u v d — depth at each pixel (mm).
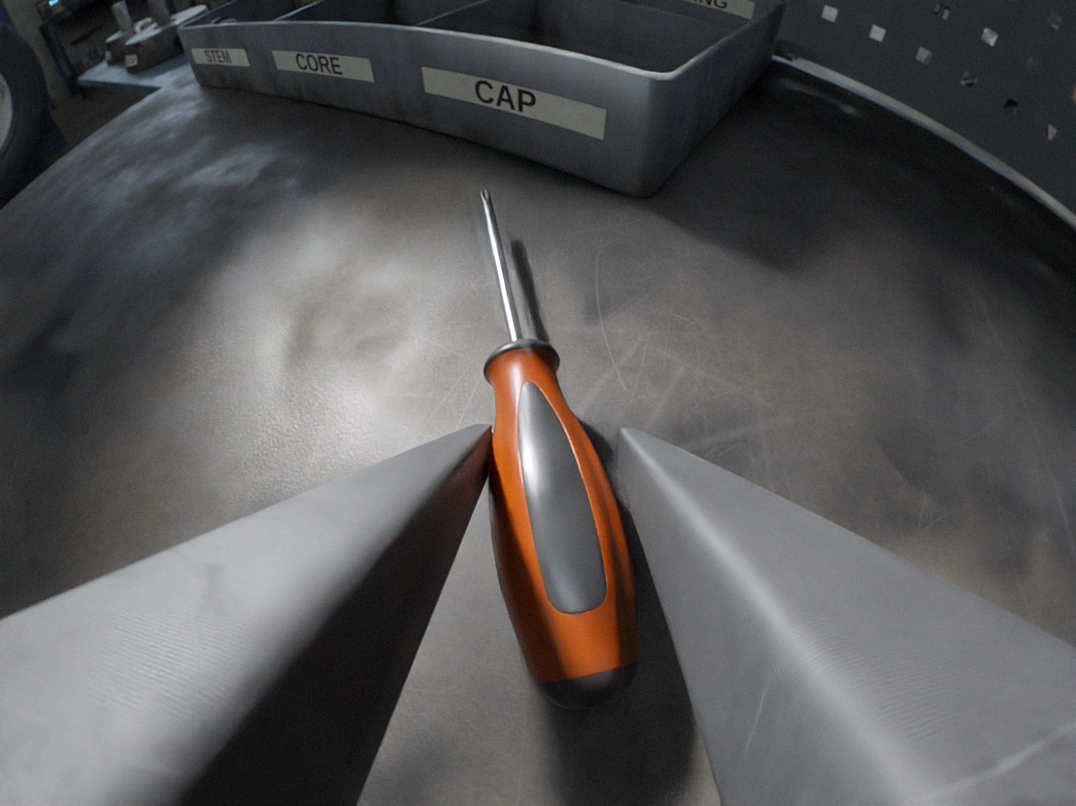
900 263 157
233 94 247
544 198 169
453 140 193
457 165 182
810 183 182
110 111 2485
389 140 195
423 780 79
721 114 199
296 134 205
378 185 176
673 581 51
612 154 157
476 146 189
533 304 141
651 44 205
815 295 146
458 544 70
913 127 236
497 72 154
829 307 143
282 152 196
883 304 145
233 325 139
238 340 136
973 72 205
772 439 118
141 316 144
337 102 211
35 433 118
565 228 160
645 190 164
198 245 162
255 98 238
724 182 178
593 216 163
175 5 3421
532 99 156
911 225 172
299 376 129
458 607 98
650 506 67
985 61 193
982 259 164
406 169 181
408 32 157
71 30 2623
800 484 111
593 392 126
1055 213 204
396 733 84
